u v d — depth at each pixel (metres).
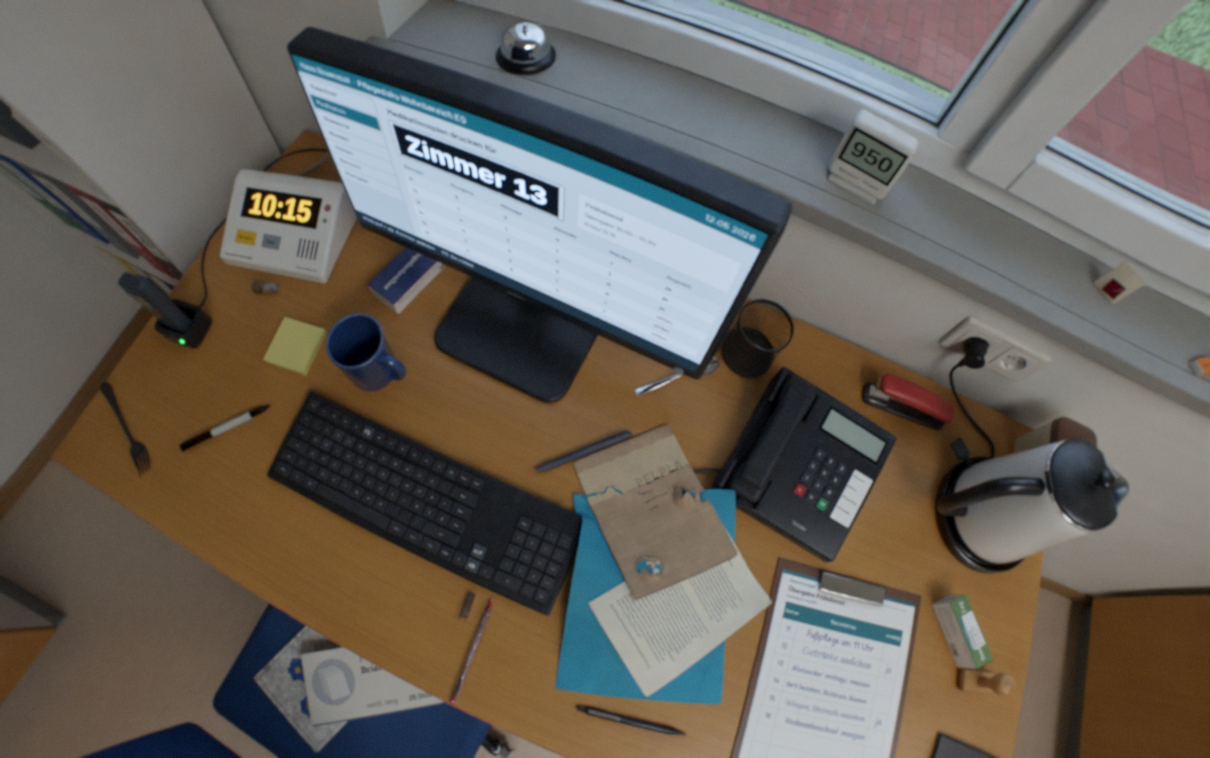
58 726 1.152
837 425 0.806
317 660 0.863
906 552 0.798
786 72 0.711
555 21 0.776
